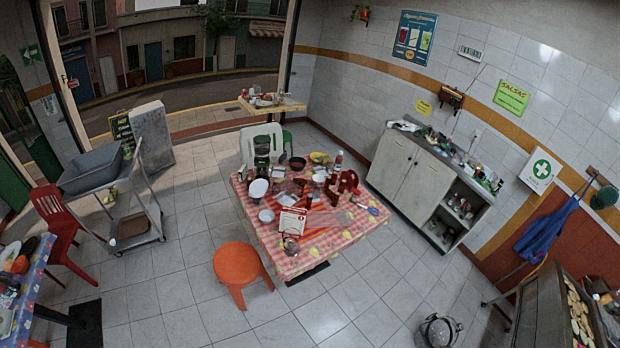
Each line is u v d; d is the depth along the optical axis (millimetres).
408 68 1768
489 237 1386
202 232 1511
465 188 1596
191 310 950
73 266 545
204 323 908
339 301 1252
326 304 1222
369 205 1061
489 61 986
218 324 936
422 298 1274
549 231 730
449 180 1425
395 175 1952
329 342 976
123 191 1570
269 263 1434
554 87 561
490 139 1244
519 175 979
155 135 1734
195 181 1993
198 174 2094
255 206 928
